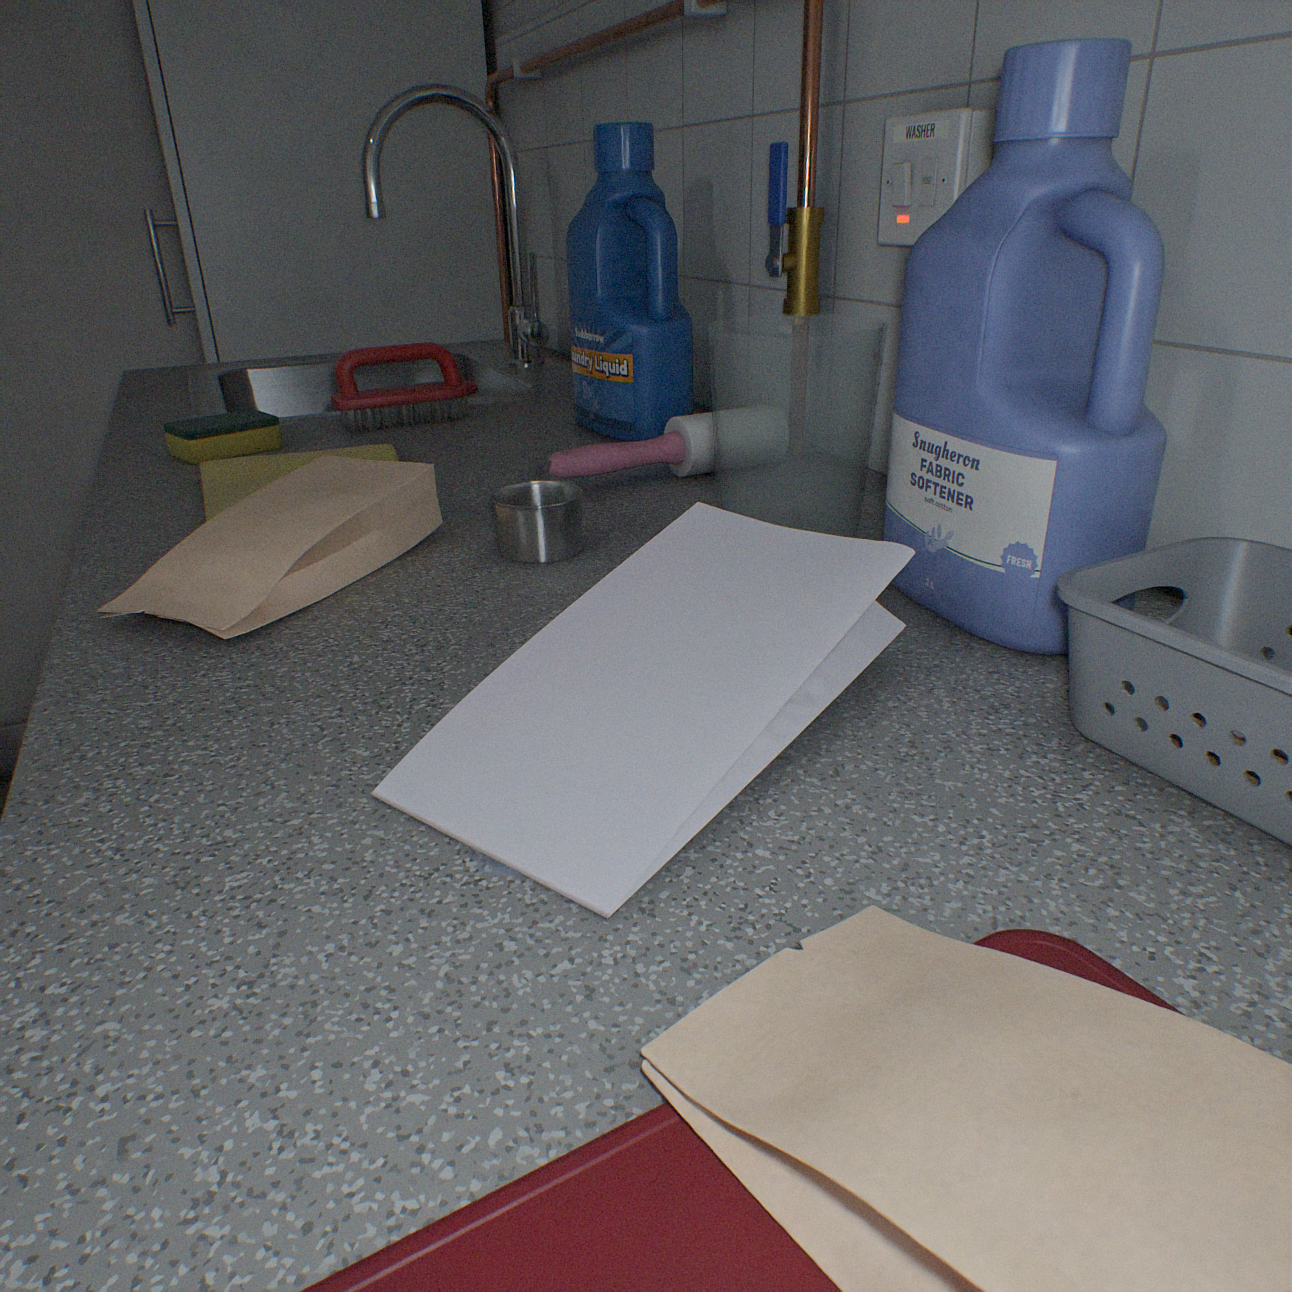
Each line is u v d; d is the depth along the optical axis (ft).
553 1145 0.860
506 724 1.402
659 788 1.256
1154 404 1.941
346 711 1.600
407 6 4.940
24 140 5.890
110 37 5.870
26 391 6.369
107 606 1.930
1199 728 1.266
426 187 5.283
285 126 4.925
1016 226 1.565
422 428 3.543
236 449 3.207
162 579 1.987
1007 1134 0.697
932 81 2.323
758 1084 0.827
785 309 2.832
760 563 1.640
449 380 3.640
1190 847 1.217
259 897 1.178
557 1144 0.861
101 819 1.337
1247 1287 0.573
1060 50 1.478
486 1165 0.844
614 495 2.695
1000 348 1.633
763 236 3.116
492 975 1.050
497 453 3.170
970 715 1.532
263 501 2.197
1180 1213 0.621
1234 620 1.572
